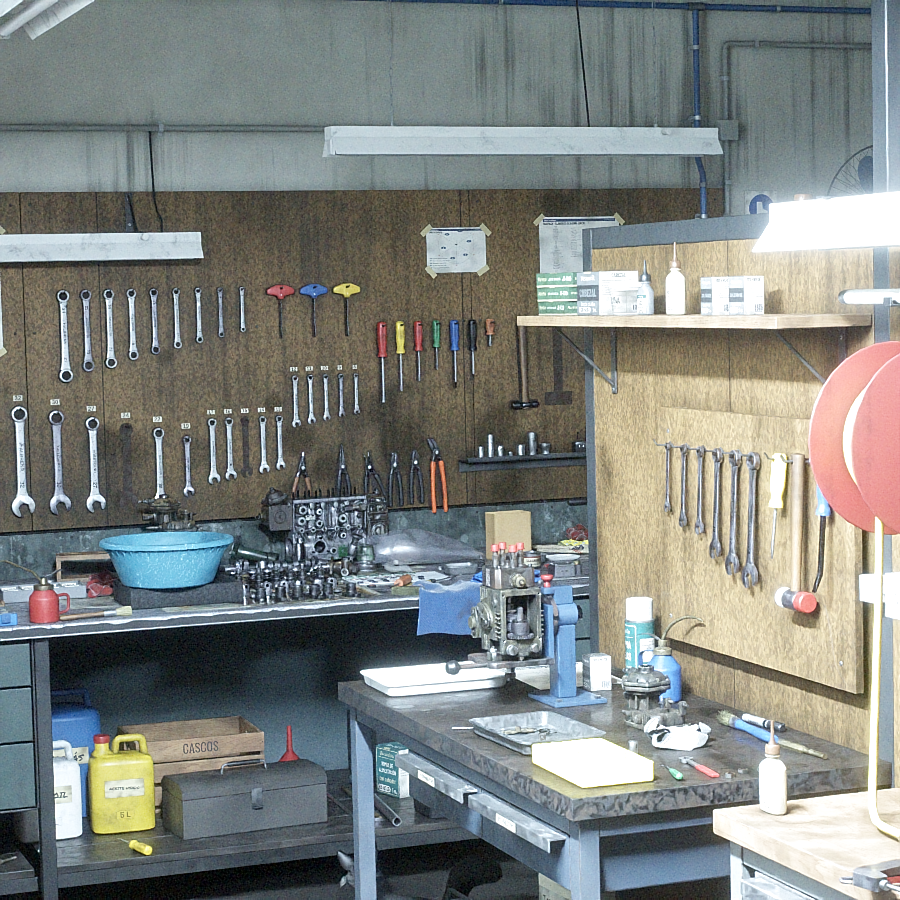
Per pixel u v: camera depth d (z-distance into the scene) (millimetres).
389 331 7263
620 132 6550
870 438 3461
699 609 4637
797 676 4342
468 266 7348
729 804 3943
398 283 7265
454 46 7323
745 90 7721
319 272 7165
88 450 6926
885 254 3971
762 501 4361
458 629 6317
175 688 7109
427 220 7288
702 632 4630
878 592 3500
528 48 7418
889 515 3482
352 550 6787
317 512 7035
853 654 4068
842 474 3594
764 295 4391
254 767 6589
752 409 4460
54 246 6711
